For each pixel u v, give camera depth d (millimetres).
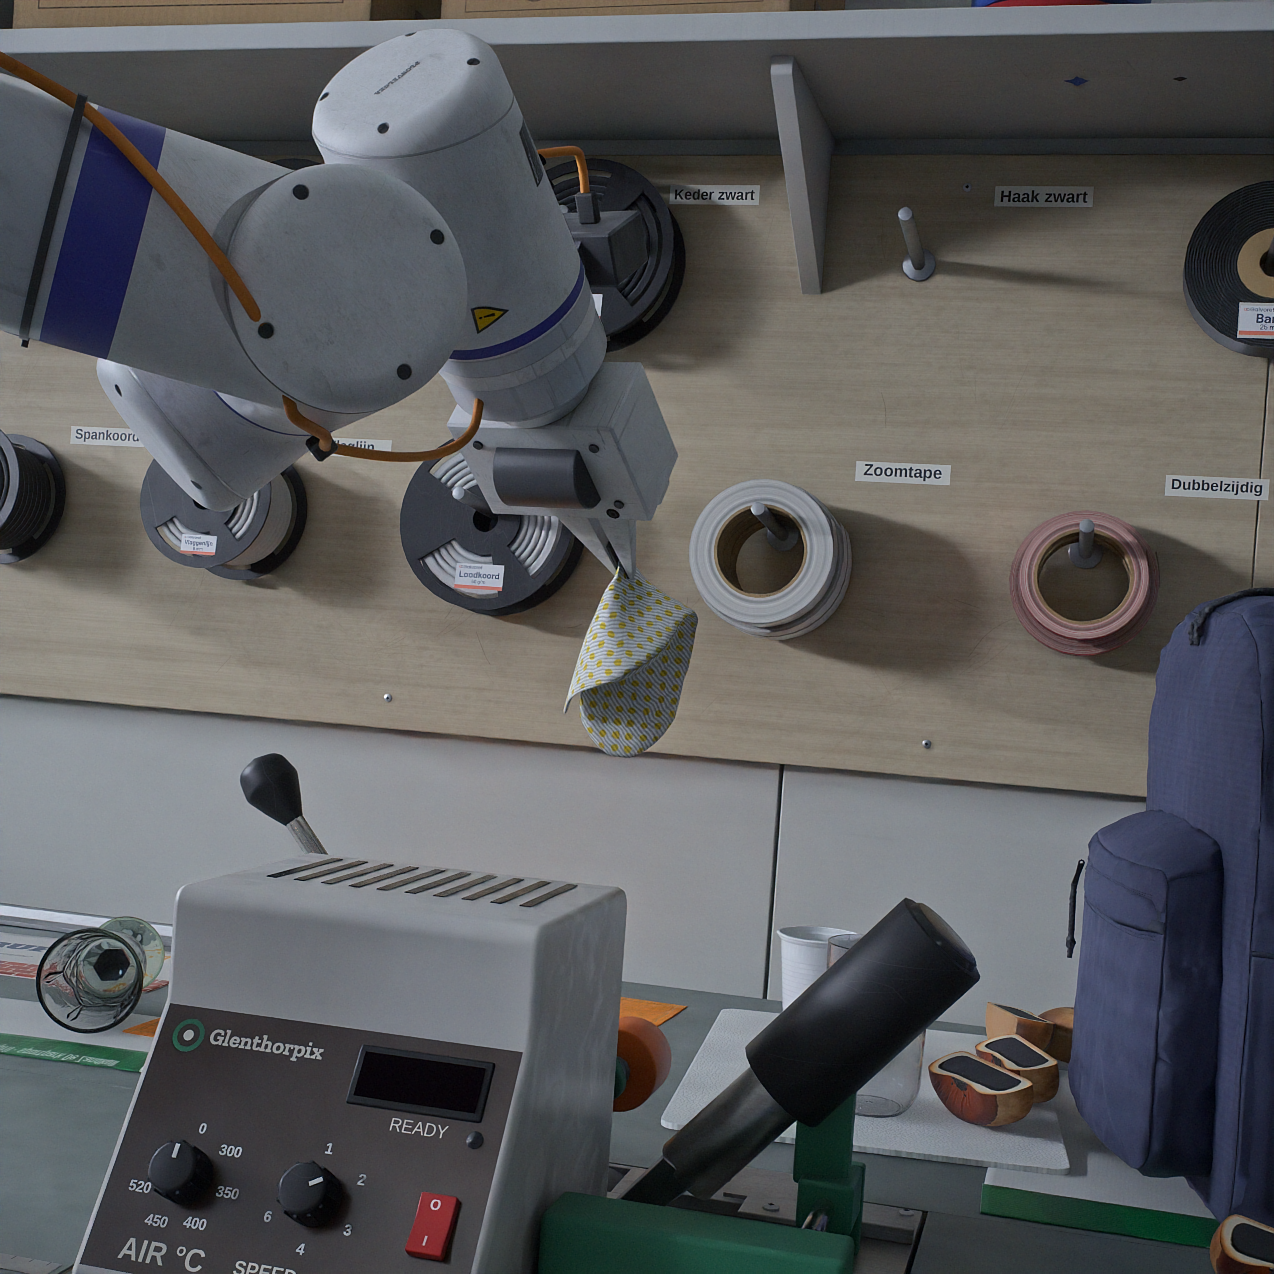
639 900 1639
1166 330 1496
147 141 678
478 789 1680
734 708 1592
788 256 1581
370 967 852
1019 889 1549
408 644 1674
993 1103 1176
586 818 1652
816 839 1596
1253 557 1477
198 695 1731
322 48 1430
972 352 1538
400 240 691
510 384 932
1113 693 1506
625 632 1092
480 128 829
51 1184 974
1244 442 1479
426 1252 778
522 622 1645
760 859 1609
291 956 863
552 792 1661
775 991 1605
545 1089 853
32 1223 913
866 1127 1185
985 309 1536
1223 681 1079
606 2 1398
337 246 683
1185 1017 1049
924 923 899
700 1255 820
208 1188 821
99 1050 1254
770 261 1585
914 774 1549
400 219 691
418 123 816
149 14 1486
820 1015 907
